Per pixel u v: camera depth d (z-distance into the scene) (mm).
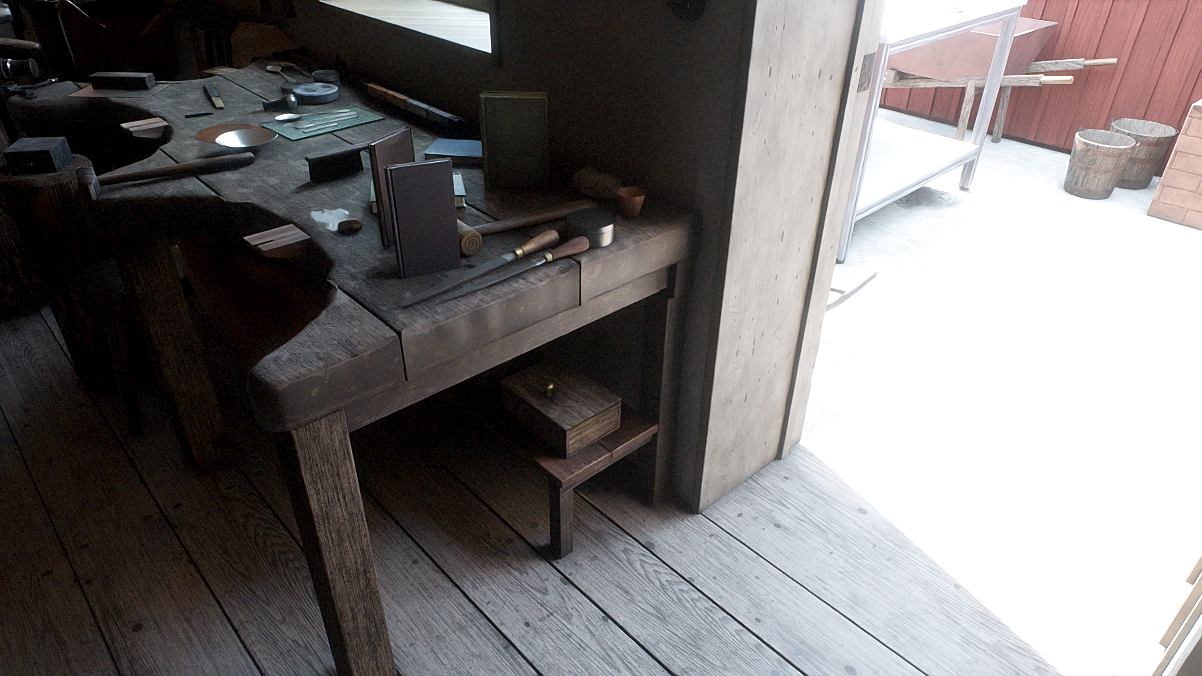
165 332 1892
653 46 1579
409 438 2253
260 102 2275
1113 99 4143
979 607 1779
